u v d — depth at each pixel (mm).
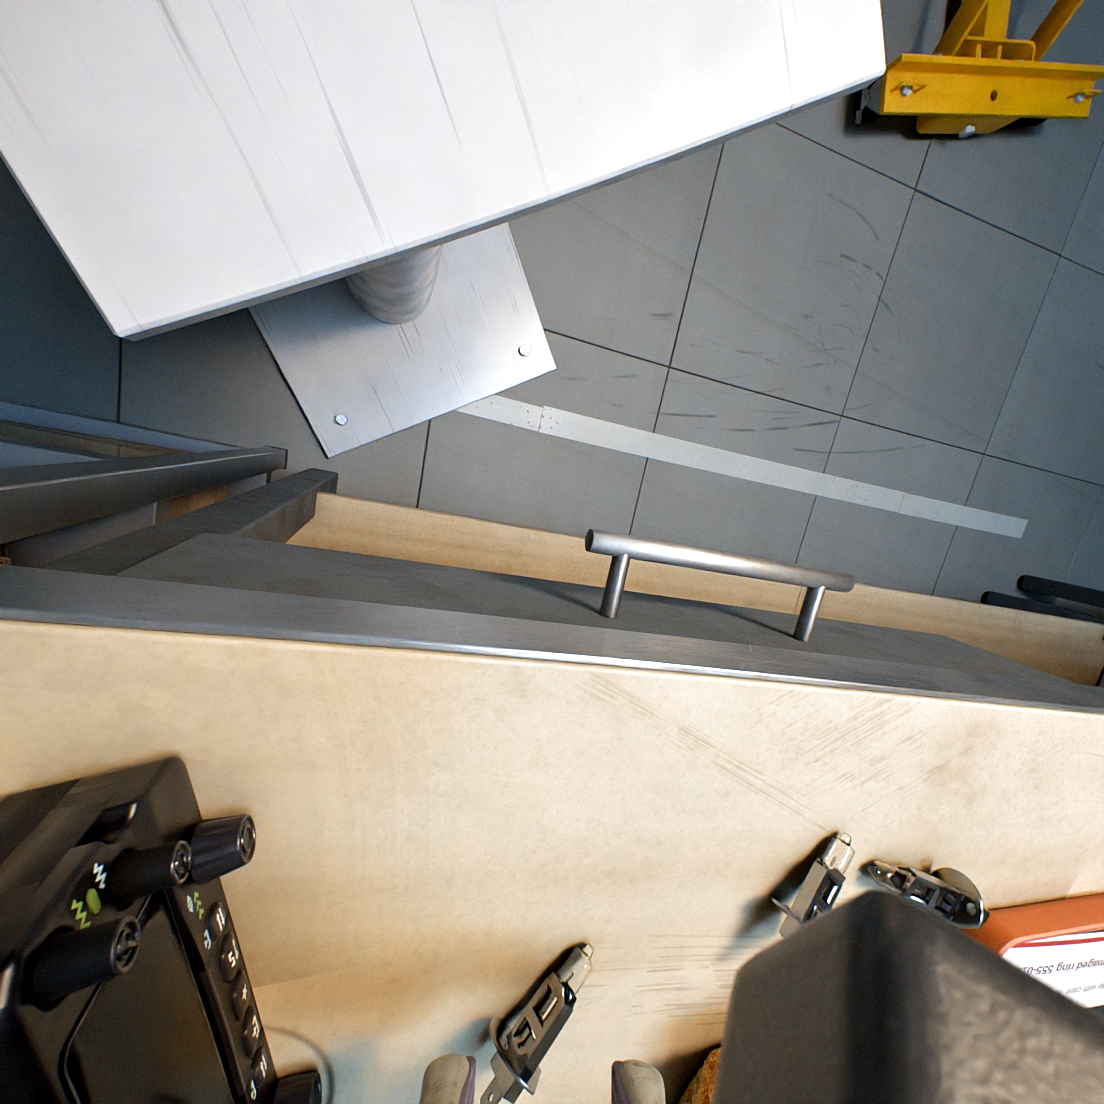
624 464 1087
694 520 1165
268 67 184
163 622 126
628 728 170
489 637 159
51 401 809
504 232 911
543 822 169
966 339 1256
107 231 182
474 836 163
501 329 945
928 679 223
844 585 306
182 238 187
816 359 1157
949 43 981
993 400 1320
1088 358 1372
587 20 207
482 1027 181
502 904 172
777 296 1097
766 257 1071
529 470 1033
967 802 227
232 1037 138
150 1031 109
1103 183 1259
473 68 200
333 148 193
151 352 827
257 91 184
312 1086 157
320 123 191
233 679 133
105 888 102
